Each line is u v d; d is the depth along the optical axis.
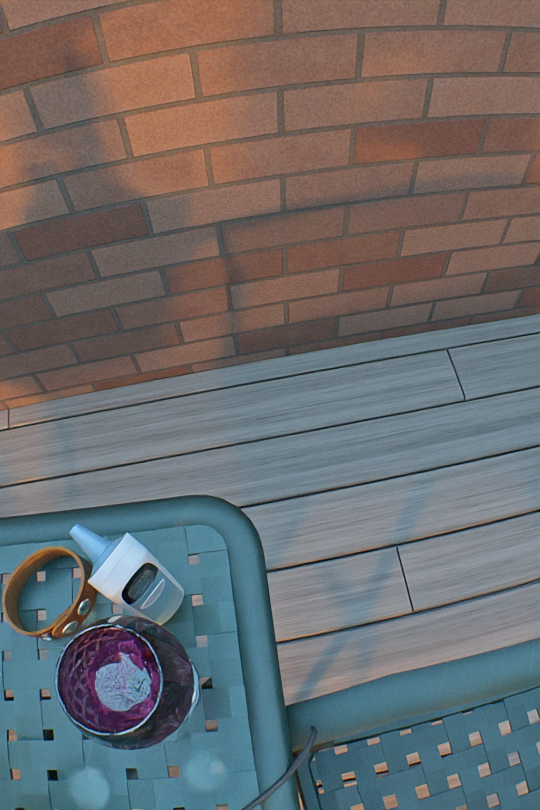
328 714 0.495
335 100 0.827
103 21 0.642
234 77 0.763
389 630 1.140
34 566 0.476
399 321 1.395
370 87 0.815
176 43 0.696
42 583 0.483
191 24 0.675
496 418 1.344
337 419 1.353
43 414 1.375
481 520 1.236
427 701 0.490
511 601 1.155
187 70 0.737
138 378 1.393
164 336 1.270
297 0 0.670
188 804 0.401
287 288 1.209
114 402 1.385
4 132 0.750
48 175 0.840
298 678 1.103
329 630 1.147
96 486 1.292
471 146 0.948
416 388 1.384
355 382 1.394
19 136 0.763
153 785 0.407
